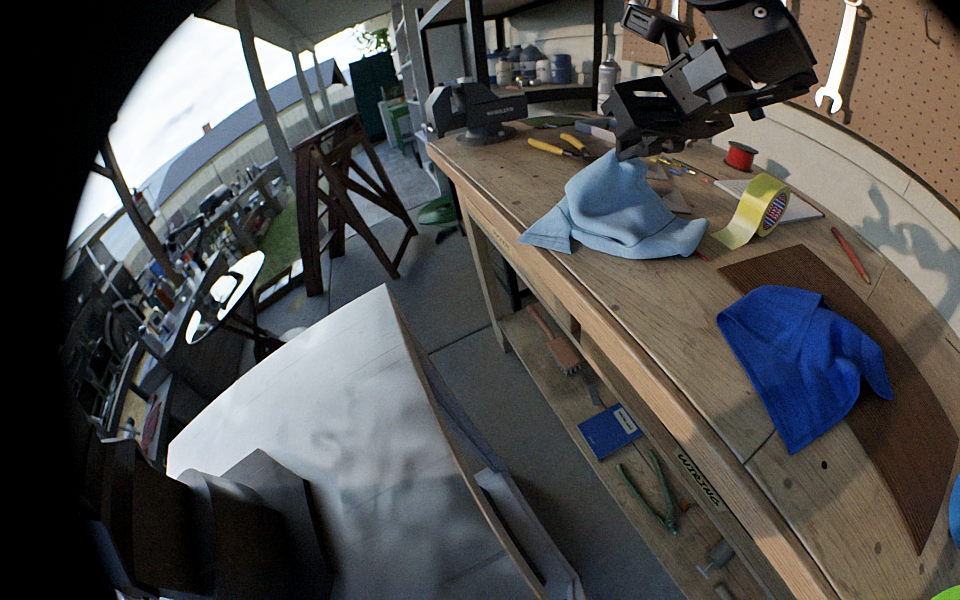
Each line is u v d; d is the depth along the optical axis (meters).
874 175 0.326
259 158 3.163
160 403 0.560
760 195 0.290
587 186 0.299
